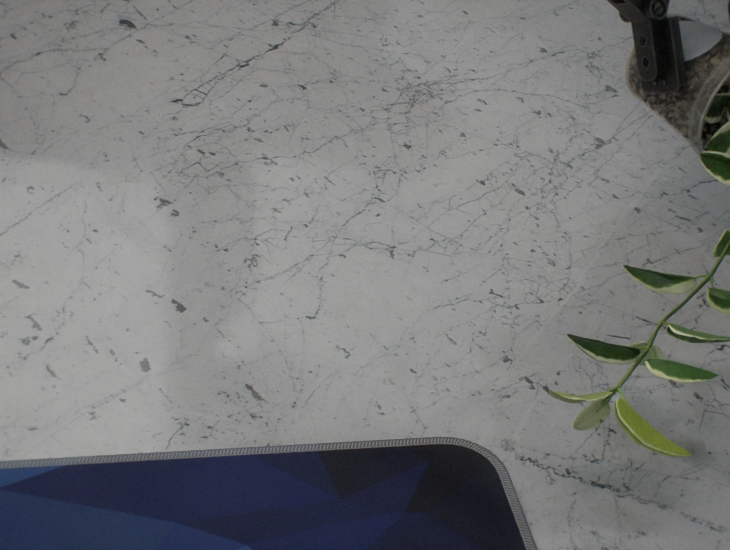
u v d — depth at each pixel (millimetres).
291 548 625
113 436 670
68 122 874
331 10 1026
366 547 630
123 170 841
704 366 758
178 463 658
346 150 884
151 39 965
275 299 763
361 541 633
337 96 933
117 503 635
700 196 887
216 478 653
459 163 887
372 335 748
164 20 987
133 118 886
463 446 687
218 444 673
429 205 847
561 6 1071
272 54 967
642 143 929
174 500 640
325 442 682
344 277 784
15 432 665
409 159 884
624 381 684
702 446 709
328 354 732
